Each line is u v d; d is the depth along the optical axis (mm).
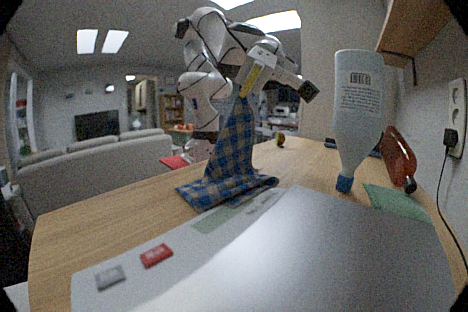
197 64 565
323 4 480
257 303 51
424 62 149
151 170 1359
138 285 61
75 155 769
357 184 250
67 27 637
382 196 188
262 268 72
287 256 79
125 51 2088
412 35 119
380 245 69
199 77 511
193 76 499
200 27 428
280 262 75
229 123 205
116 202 179
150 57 2730
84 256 83
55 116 1746
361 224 96
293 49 2392
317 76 677
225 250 85
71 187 754
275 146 550
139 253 92
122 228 135
